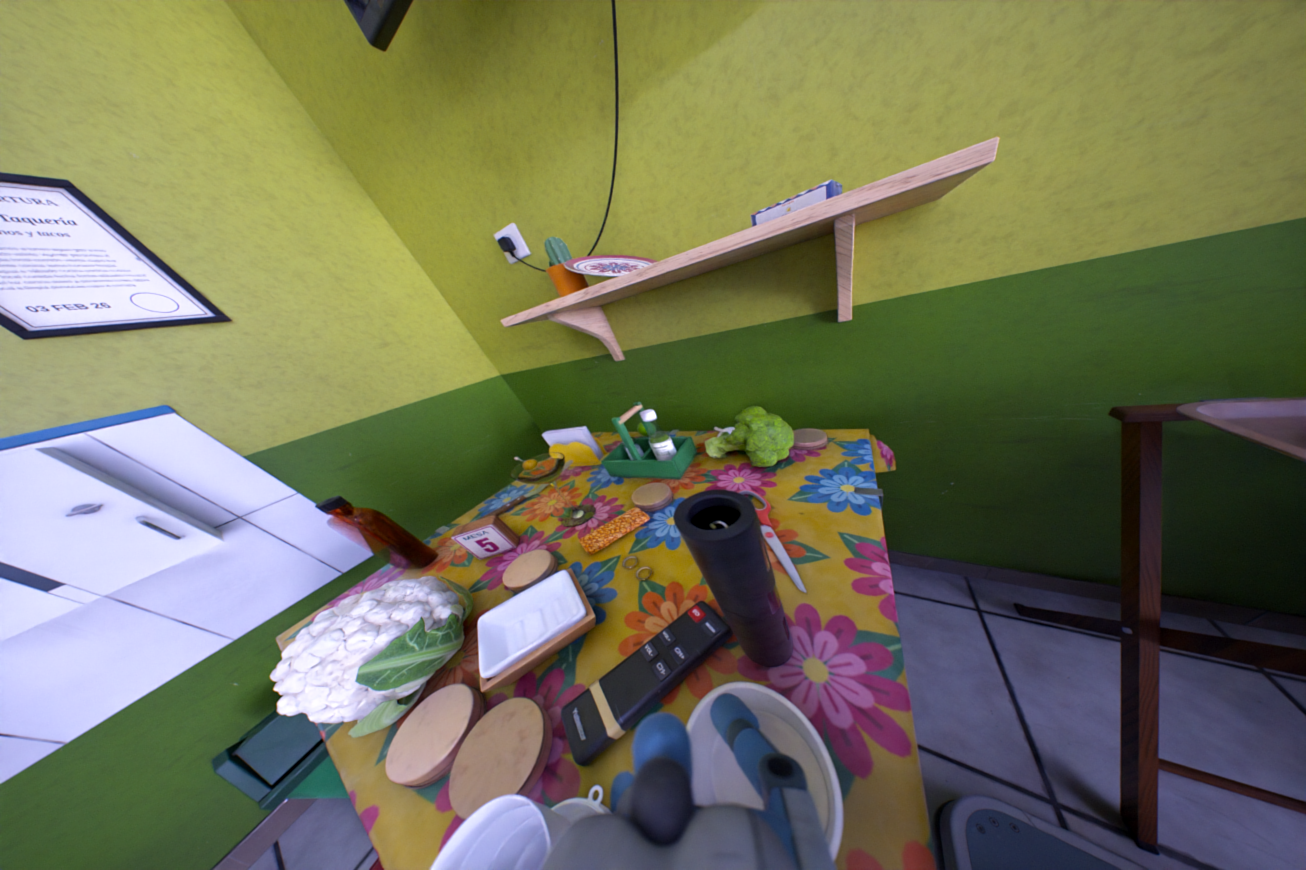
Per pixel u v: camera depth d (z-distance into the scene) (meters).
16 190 0.493
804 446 0.591
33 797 0.500
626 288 0.542
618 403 1.012
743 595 0.193
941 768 0.574
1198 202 0.357
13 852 0.488
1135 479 0.434
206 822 0.635
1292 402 0.343
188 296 0.621
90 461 0.537
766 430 0.517
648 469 0.617
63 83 0.525
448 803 0.238
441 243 0.866
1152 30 0.306
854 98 0.408
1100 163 0.366
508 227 0.737
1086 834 0.480
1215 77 0.308
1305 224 0.339
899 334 0.563
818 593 0.323
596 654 0.319
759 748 0.154
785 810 0.122
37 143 0.507
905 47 0.367
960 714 0.633
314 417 0.770
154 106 0.594
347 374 0.821
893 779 0.197
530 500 0.674
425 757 0.255
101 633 0.544
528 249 0.764
